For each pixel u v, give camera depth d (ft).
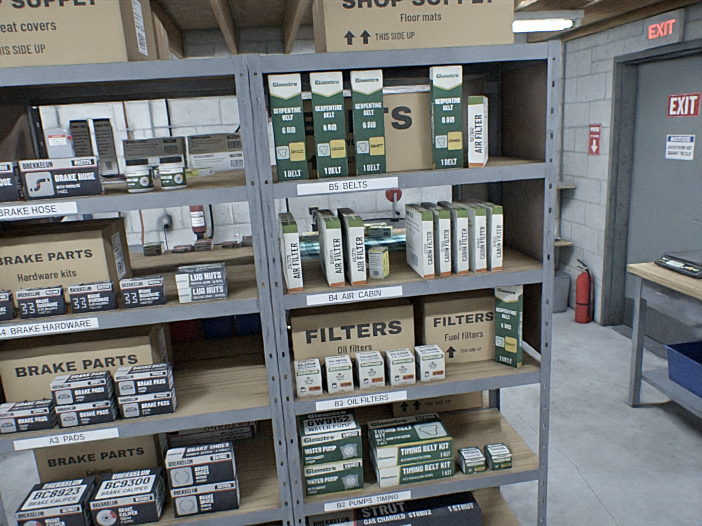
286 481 6.064
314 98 5.244
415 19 5.249
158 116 14.392
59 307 5.355
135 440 6.398
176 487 5.980
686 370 9.996
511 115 6.627
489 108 6.940
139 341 5.837
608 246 14.469
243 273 6.537
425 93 5.572
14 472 10.034
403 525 6.518
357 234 5.632
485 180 5.610
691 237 12.248
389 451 6.288
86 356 5.789
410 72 6.680
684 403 9.695
